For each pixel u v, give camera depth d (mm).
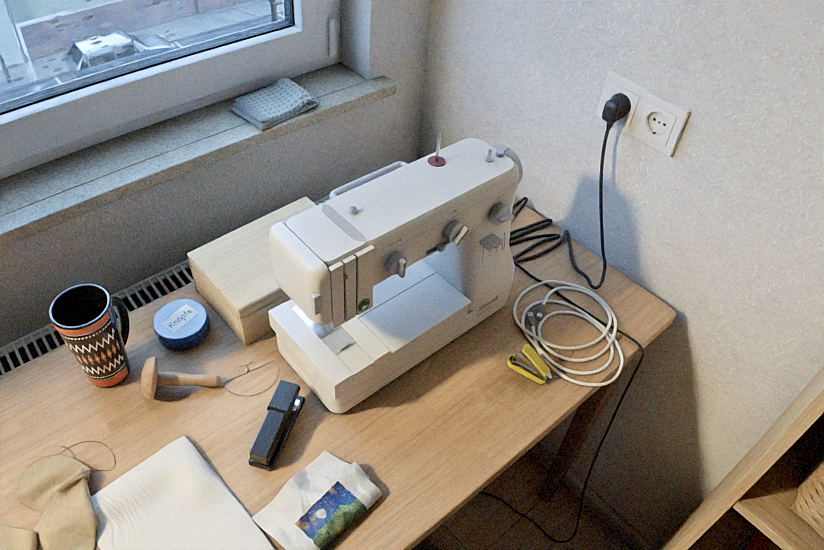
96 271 1090
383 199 815
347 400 866
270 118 1114
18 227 895
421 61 1340
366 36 1210
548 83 1116
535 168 1235
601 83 1028
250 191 1230
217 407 887
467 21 1201
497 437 881
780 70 793
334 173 1364
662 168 1008
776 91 809
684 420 1208
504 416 906
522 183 1283
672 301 1109
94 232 1042
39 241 979
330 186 1379
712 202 962
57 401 873
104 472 802
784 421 789
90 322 789
